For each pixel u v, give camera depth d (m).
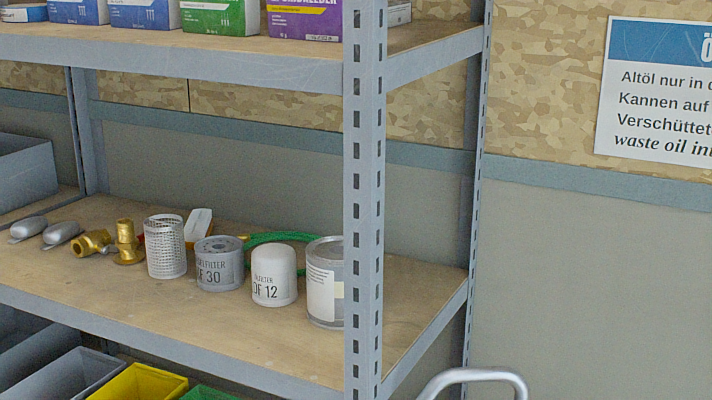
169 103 1.557
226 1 0.995
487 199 1.290
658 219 1.163
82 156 1.676
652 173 1.145
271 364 1.045
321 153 1.419
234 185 1.545
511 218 1.280
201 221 1.464
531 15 1.155
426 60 0.959
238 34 1.003
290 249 1.214
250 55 0.883
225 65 0.905
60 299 1.224
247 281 1.294
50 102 1.718
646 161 1.144
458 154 1.280
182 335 1.119
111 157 1.689
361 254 0.897
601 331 1.268
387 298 1.237
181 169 1.600
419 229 1.372
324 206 1.455
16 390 1.539
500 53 1.197
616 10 1.094
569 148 1.194
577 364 1.309
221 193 1.568
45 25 1.147
